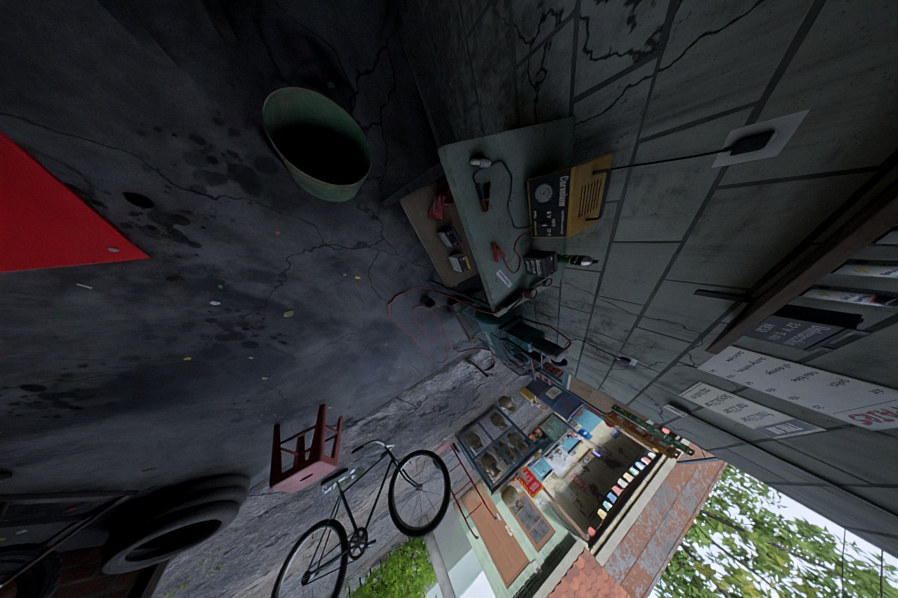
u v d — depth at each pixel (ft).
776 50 1.013
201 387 3.254
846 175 1.094
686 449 4.118
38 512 2.965
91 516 3.283
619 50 1.359
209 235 2.466
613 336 3.242
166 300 2.554
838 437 1.928
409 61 2.591
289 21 2.019
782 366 1.864
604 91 1.533
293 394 4.213
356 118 2.621
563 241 2.627
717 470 20.252
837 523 2.561
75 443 2.792
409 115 2.890
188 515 3.582
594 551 15.356
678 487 17.977
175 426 3.344
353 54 2.340
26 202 1.771
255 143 2.294
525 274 2.554
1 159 1.633
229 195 2.388
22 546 2.639
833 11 0.882
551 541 16.344
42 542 3.186
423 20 2.140
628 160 1.696
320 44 2.185
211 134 2.113
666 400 3.339
